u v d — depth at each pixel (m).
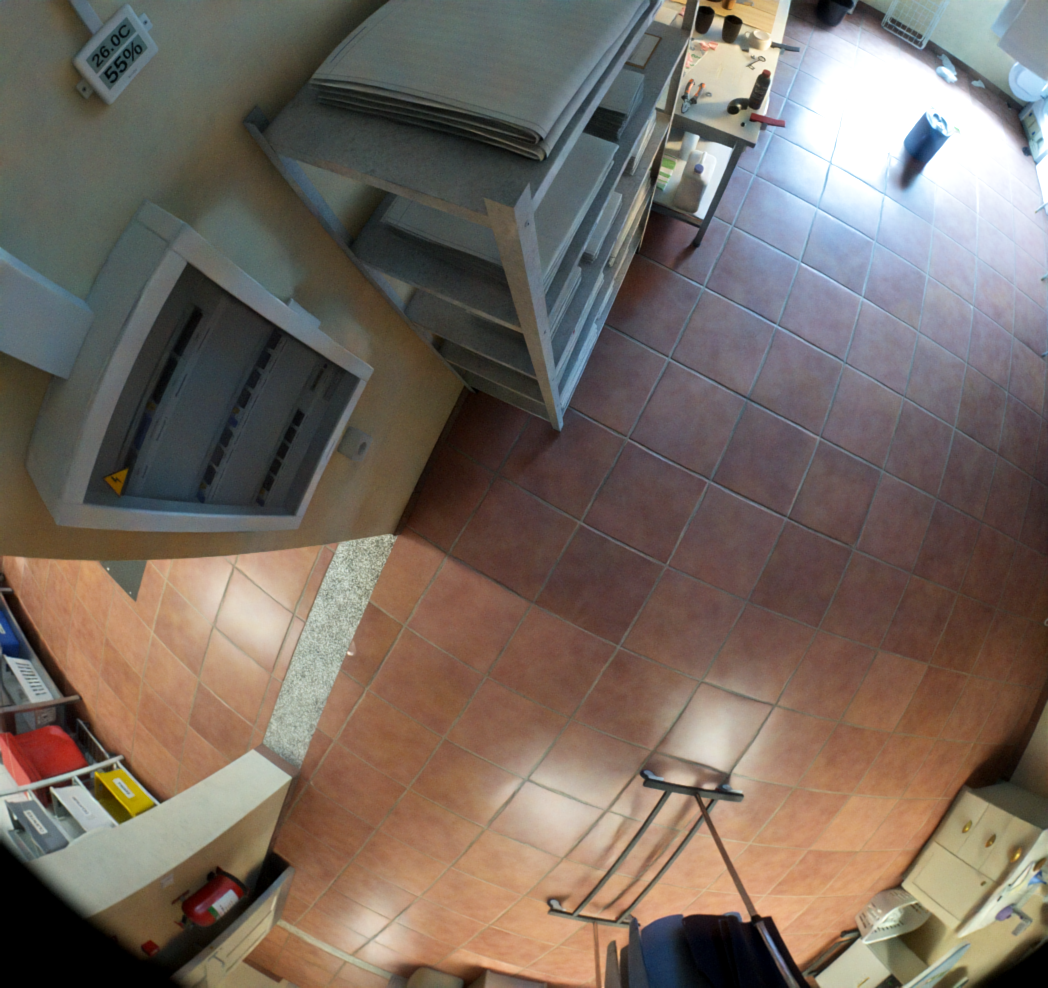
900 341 2.204
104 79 0.280
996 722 1.279
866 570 1.769
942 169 2.702
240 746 1.298
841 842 1.107
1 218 0.214
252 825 0.834
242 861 0.688
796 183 2.569
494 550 1.836
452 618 1.712
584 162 0.888
